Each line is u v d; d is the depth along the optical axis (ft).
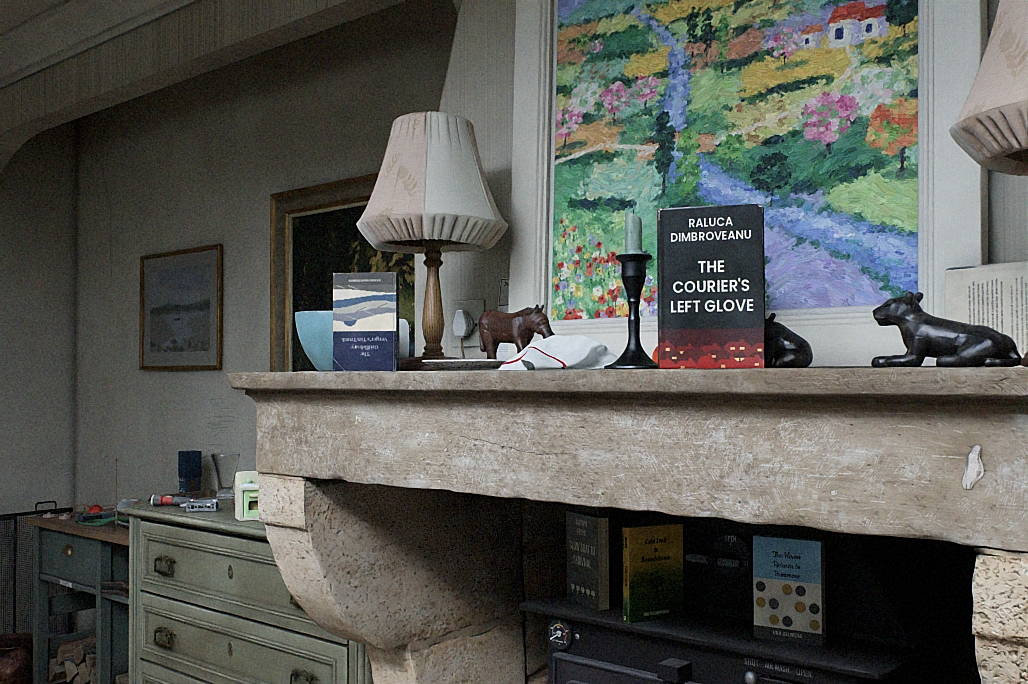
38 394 15.696
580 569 7.088
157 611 9.952
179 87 14.237
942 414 4.036
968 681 7.200
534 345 5.587
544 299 7.143
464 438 5.794
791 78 6.025
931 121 5.412
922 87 5.513
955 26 5.345
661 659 6.435
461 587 7.833
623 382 4.884
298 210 12.199
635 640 6.567
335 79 11.967
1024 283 4.852
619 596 7.276
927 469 4.091
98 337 15.662
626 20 6.849
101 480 15.526
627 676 6.521
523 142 7.303
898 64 5.606
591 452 5.197
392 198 6.753
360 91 11.665
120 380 15.193
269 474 7.039
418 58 11.035
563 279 7.077
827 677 5.713
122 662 12.751
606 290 6.828
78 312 16.107
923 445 4.104
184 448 13.998
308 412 6.737
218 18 10.469
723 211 4.900
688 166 6.460
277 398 6.923
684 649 6.325
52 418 15.849
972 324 5.047
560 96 7.191
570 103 7.128
